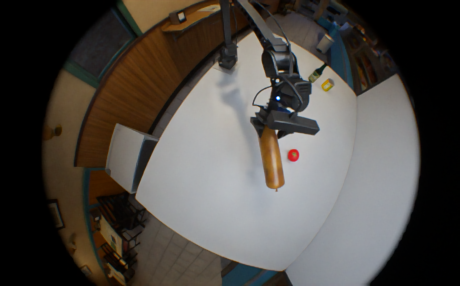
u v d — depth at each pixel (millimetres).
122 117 898
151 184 618
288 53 189
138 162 706
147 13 269
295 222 600
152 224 1468
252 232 599
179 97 1601
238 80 660
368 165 421
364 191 384
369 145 450
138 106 1050
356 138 618
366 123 512
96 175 739
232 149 631
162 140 635
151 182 619
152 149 843
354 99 664
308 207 606
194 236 596
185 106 649
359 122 607
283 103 249
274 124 206
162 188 617
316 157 627
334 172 619
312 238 587
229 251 589
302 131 220
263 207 609
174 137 636
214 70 666
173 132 638
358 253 173
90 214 573
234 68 657
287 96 219
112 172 676
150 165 626
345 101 659
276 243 591
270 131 345
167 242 1446
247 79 660
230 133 637
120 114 851
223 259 1429
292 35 1746
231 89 655
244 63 670
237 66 658
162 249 1431
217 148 631
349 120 646
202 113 645
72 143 330
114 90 623
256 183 619
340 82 673
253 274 876
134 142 691
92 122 528
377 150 358
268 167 340
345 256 244
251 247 590
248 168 624
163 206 609
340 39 991
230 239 596
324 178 617
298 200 610
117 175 675
